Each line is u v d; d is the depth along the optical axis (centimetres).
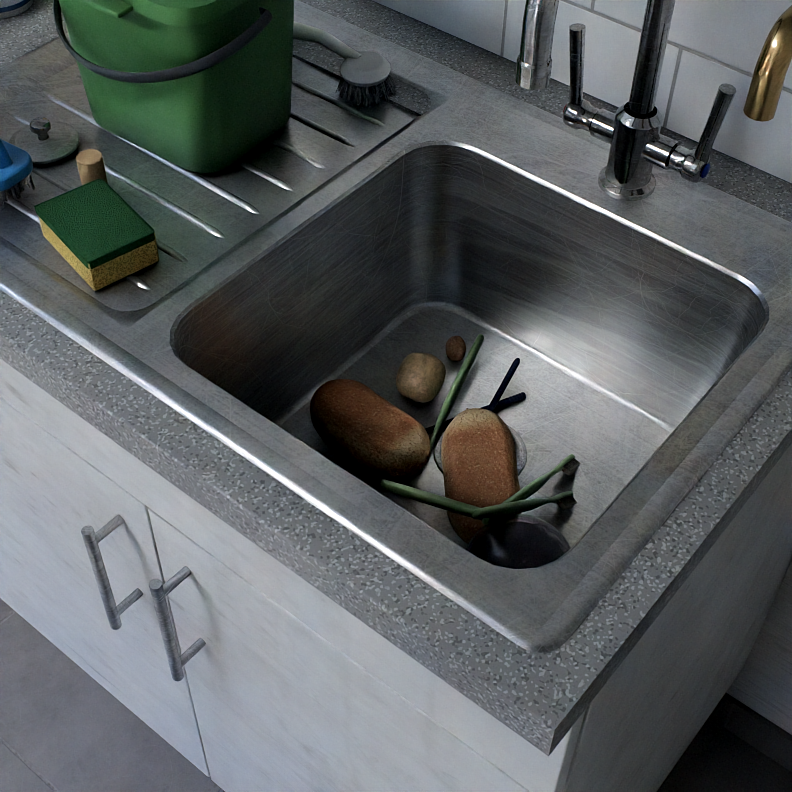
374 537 83.8
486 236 120.7
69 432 110.5
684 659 108.7
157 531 110.5
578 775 92.1
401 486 98.9
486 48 127.5
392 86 121.0
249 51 106.3
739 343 106.0
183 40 100.3
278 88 113.0
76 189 105.5
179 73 102.0
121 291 101.8
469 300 127.5
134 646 137.9
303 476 87.4
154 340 97.0
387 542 83.5
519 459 115.0
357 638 94.9
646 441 117.0
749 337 104.1
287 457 88.8
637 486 87.4
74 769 167.4
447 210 121.4
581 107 109.5
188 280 102.4
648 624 83.1
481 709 87.7
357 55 119.8
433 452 115.5
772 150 111.8
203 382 93.9
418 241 123.5
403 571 82.3
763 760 169.6
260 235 106.1
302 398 119.7
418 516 110.4
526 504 102.8
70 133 115.6
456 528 105.6
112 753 169.1
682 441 90.4
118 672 149.6
